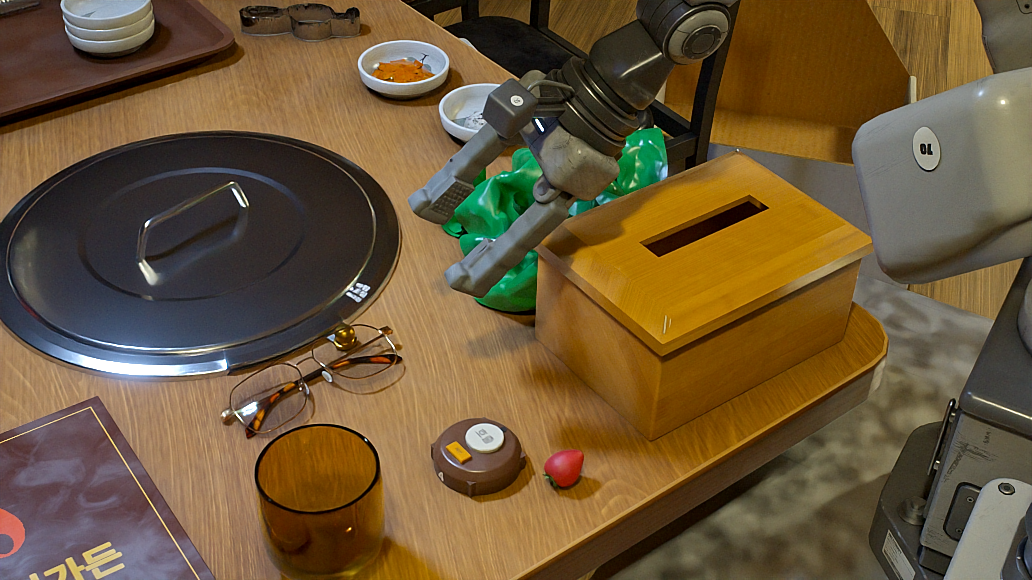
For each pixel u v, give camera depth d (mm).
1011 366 830
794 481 1043
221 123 1271
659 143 1114
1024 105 306
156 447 931
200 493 898
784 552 986
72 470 899
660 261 934
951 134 319
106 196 1147
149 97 1306
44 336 1009
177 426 948
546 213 863
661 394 922
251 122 1274
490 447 908
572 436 951
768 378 1002
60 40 1388
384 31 1425
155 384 982
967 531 394
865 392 1033
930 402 1118
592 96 838
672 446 946
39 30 1405
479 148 914
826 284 979
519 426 958
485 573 851
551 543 872
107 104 1294
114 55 1358
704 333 906
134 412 958
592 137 846
